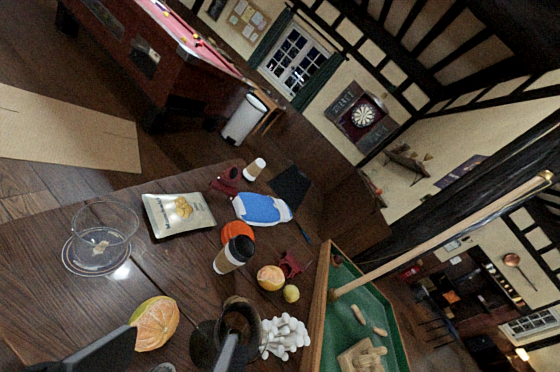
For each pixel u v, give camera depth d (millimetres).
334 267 751
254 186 795
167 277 331
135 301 273
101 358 69
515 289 3350
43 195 772
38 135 908
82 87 1363
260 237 597
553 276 3044
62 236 260
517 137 1003
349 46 3157
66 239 261
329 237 2184
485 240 3312
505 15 1166
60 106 1113
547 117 919
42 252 232
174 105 1552
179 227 393
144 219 374
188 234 425
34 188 762
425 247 418
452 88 2616
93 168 1024
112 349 75
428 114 2795
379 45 2962
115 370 77
